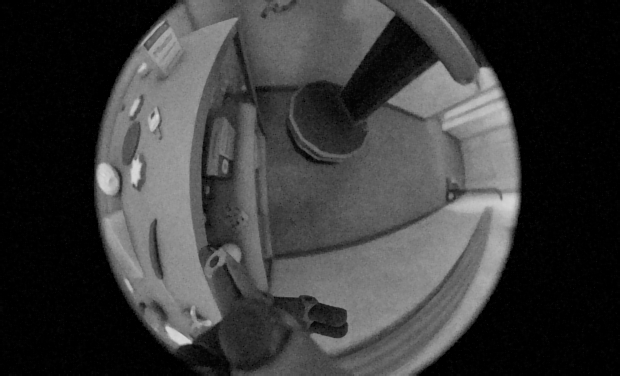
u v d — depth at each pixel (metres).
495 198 0.627
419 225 1.088
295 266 0.793
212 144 0.362
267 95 1.012
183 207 0.114
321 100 0.819
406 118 1.340
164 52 0.065
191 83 0.120
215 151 0.363
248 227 0.494
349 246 1.004
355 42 0.541
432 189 1.379
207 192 0.423
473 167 1.563
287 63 0.739
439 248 0.565
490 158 0.976
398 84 0.407
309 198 1.026
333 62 0.743
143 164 0.092
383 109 1.255
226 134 0.409
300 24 0.429
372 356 0.134
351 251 0.928
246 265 0.477
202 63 0.124
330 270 0.715
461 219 0.775
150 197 0.099
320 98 0.819
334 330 0.052
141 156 0.092
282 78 0.893
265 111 1.001
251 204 0.503
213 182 0.475
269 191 0.972
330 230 1.042
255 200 0.510
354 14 0.336
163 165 0.109
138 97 0.078
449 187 1.475
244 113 0.517
